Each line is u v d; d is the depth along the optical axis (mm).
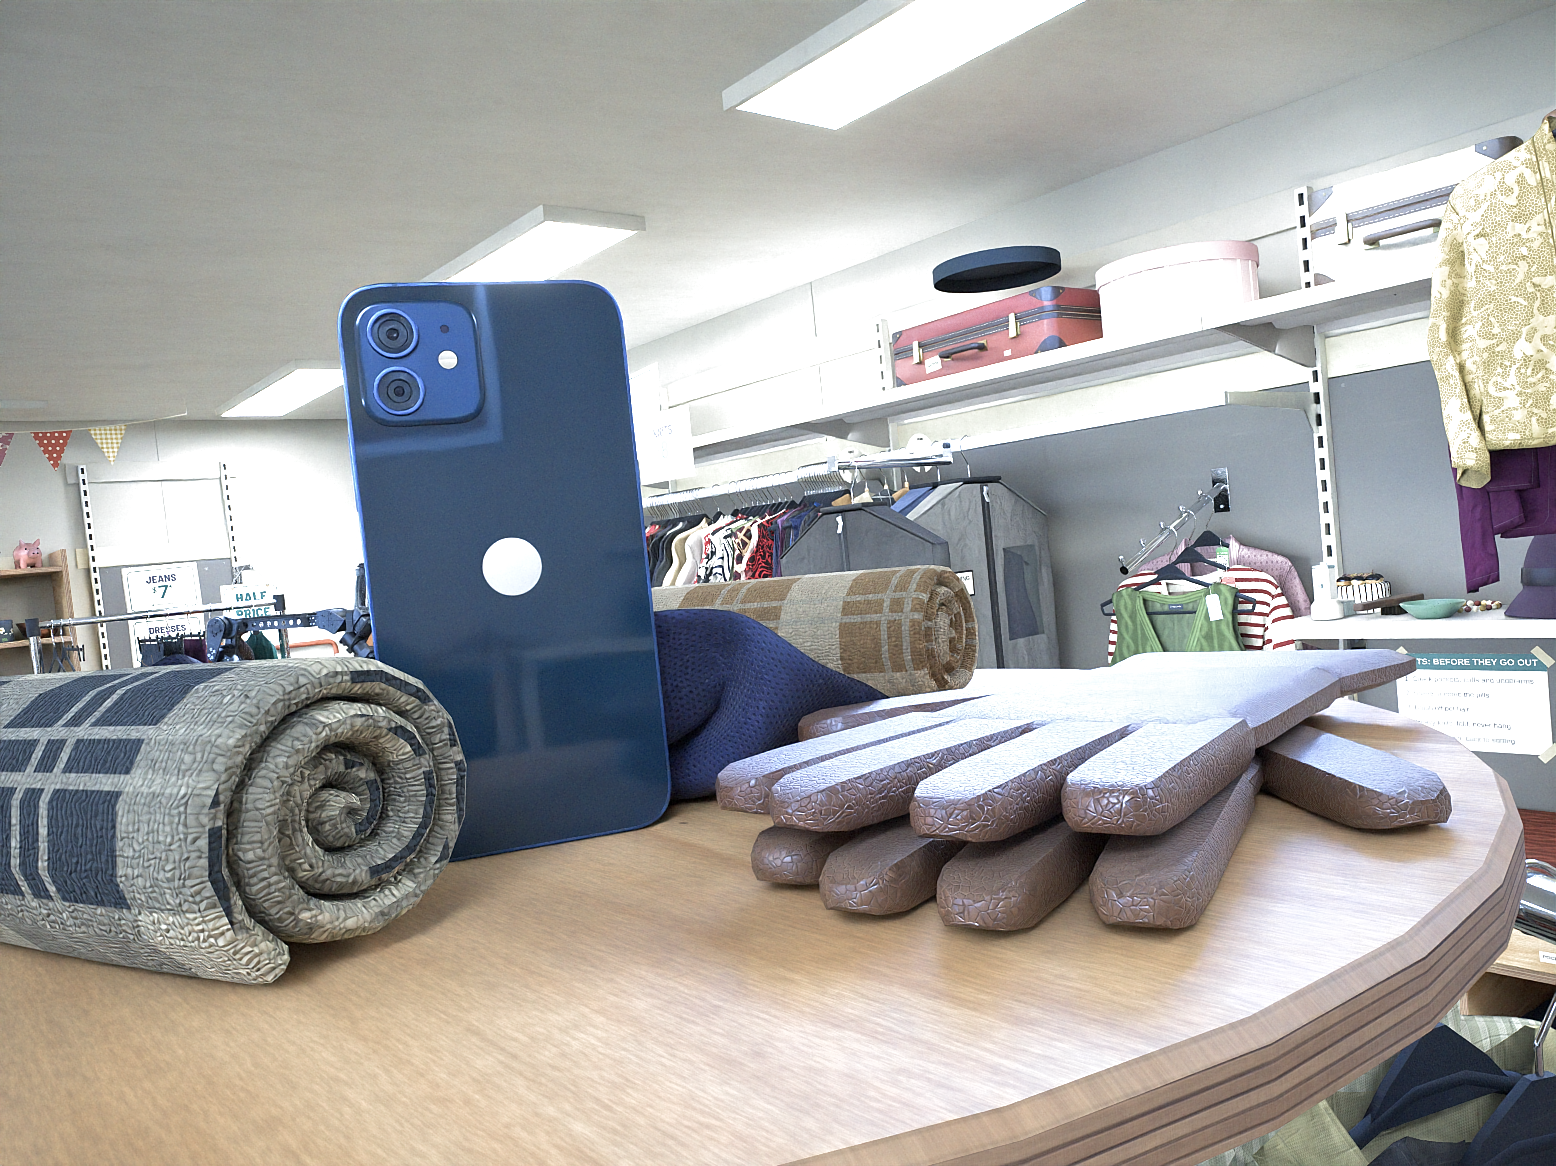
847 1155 136
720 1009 182
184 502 5554
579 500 304
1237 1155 534
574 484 304
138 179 2431
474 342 294
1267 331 2499
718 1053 166
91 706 230
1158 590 2831
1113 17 2118
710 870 263
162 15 1773
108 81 1973
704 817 318
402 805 234
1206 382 2877
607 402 307
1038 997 174
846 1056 161
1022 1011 170
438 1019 190
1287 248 2706
